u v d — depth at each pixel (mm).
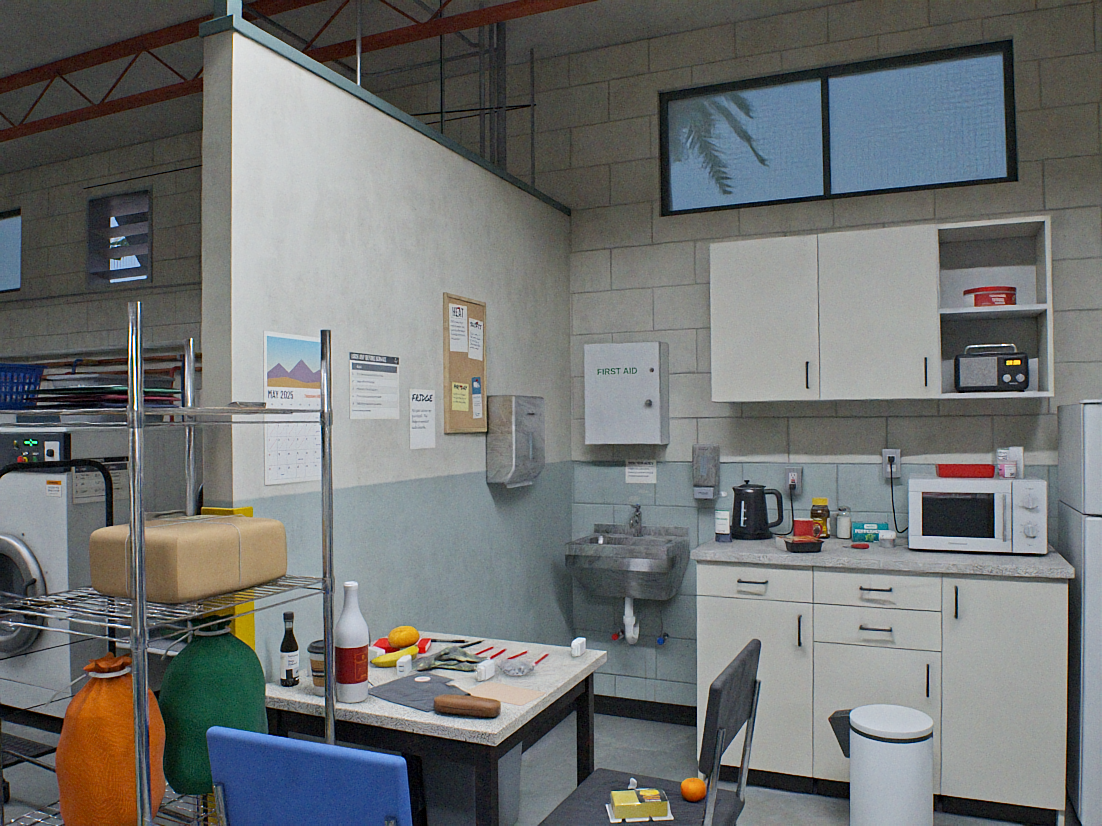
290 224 2273
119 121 4875
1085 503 2710
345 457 2485
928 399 3344
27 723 3874
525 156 4186
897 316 3197
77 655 3681
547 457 3826
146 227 5351
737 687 1887
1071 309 3235
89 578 3747
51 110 4665
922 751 2601
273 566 1842
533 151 3997
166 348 5177
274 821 1466
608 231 4010
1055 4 3247
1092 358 3206
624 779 2208
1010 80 3352
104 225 5569
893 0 3493
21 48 3869
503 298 3439
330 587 1888
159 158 5209
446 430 2993
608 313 4010
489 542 3306
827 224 3608
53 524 3683
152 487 4075
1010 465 3010
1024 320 3293
